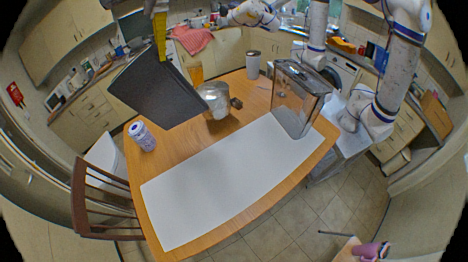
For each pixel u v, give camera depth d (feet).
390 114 1.067
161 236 1.042
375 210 2.444
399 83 0.727
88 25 2.048
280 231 2.842
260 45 5.776
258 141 1.693
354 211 2.694
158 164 1.579
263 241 2.732
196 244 1.012
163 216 1.182
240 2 5.677
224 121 1.941
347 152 1.966
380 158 2.976
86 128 3.877
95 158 2.514
